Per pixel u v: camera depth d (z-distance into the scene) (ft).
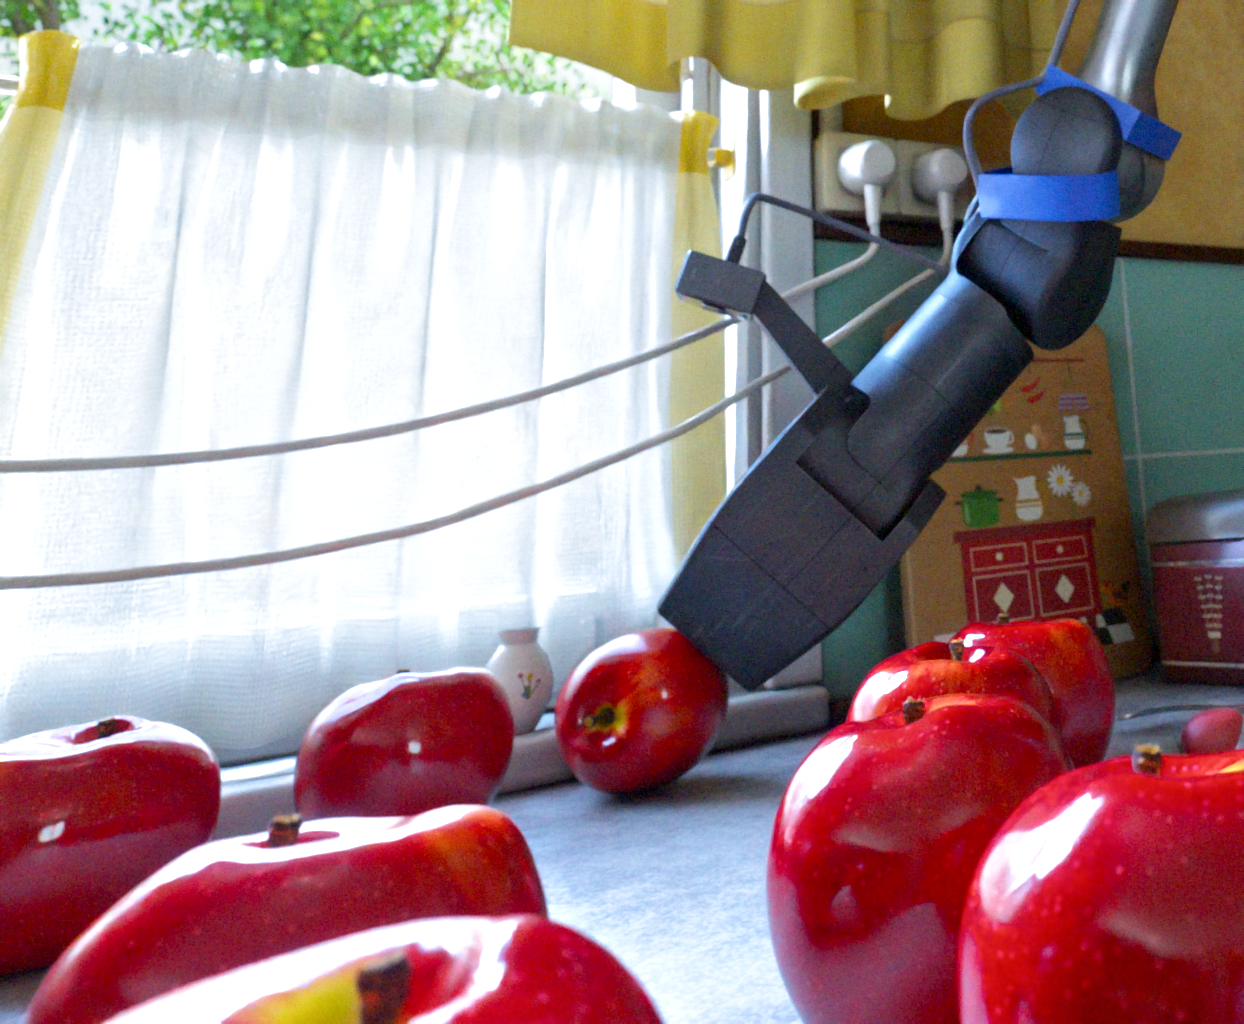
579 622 2.090
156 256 1.871
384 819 0.716
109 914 0.587
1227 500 2.233
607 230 2.293
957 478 2.328
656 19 2.207
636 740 1.646
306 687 1.873
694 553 1.698
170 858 1.220
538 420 2.070
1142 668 2.411
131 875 1.186
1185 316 2.959
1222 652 2.184
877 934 0.734
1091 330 2.664
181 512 1.837
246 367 1.929
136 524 1.723
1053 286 1.920
